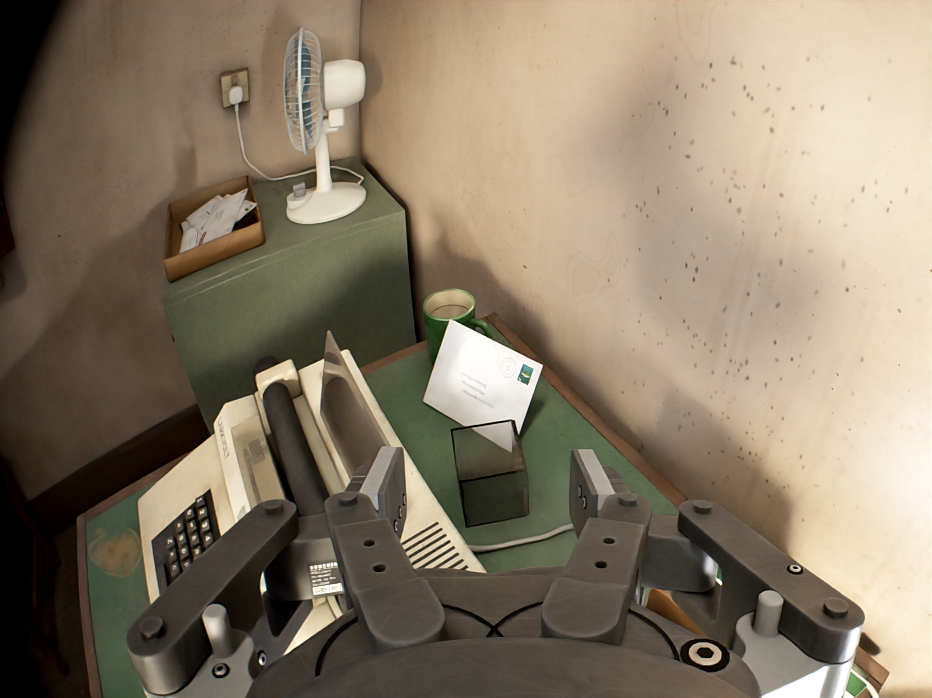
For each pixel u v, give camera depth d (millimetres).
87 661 245
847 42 385
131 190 737
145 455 1005
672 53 502
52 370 648
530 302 847
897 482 500
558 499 633
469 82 774
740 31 444
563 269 753
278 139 1058
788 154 461
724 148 504
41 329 587
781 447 588
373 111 1135
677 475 732
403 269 1130
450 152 889
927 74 353
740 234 529
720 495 685
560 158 677
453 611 80
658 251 613
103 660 261
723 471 666
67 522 754
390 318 1163
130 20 527
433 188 985
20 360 533
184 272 709
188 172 869
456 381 682
